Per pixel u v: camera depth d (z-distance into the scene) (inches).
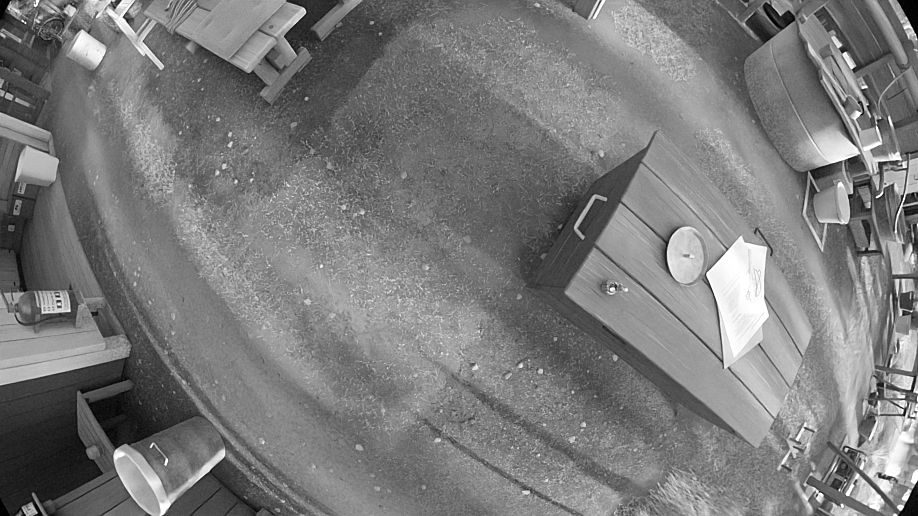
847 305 47.08
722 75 49.66
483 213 47.92
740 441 45.80
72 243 47.75
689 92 49.11
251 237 47.80
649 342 26.77
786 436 45.46
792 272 47.38
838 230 47.95
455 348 47.08
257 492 45.53
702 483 45.26
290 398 46.63
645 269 27.08
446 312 47.32
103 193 48.41
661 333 26.80
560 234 45.32
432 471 46.13
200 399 46.40
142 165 48.57
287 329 47.16
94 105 49.89
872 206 34.24
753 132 49.05
